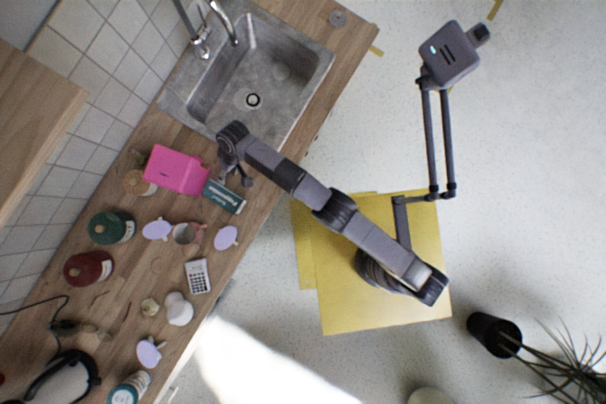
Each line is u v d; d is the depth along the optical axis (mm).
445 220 1909
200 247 951
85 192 908
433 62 456
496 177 1930
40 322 927
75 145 770
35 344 924
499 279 1910
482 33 433
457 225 1911
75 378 853
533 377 1898
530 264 1920
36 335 925
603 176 1956
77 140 767
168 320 858
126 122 902
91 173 886
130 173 881
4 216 471
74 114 485
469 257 1907
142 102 918
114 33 691
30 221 773
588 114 1965
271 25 982
